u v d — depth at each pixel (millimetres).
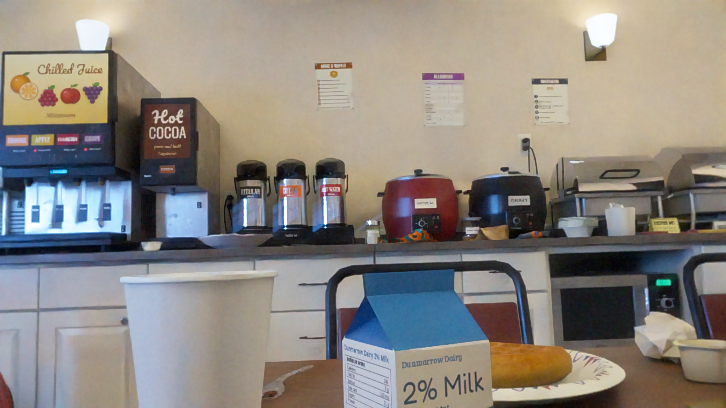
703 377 464
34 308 1924
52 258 1913
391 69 2759
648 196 2351
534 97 2778
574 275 2219
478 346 272
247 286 299
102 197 2217
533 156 2751
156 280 282
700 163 2313
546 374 459
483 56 2789
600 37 2692
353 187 2692
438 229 2282
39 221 2142
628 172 2325
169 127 2177
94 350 1920
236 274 292
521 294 934
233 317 293
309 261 1984
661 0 2865
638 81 2815
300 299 1970
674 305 2134
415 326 269
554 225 2587
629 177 2314
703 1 2875
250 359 303
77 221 2204
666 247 2074
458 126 2744
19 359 1904
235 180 2495
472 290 2002
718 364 458
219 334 289
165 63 2707
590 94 2796
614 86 2807
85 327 1931
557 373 466
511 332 912
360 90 2741
